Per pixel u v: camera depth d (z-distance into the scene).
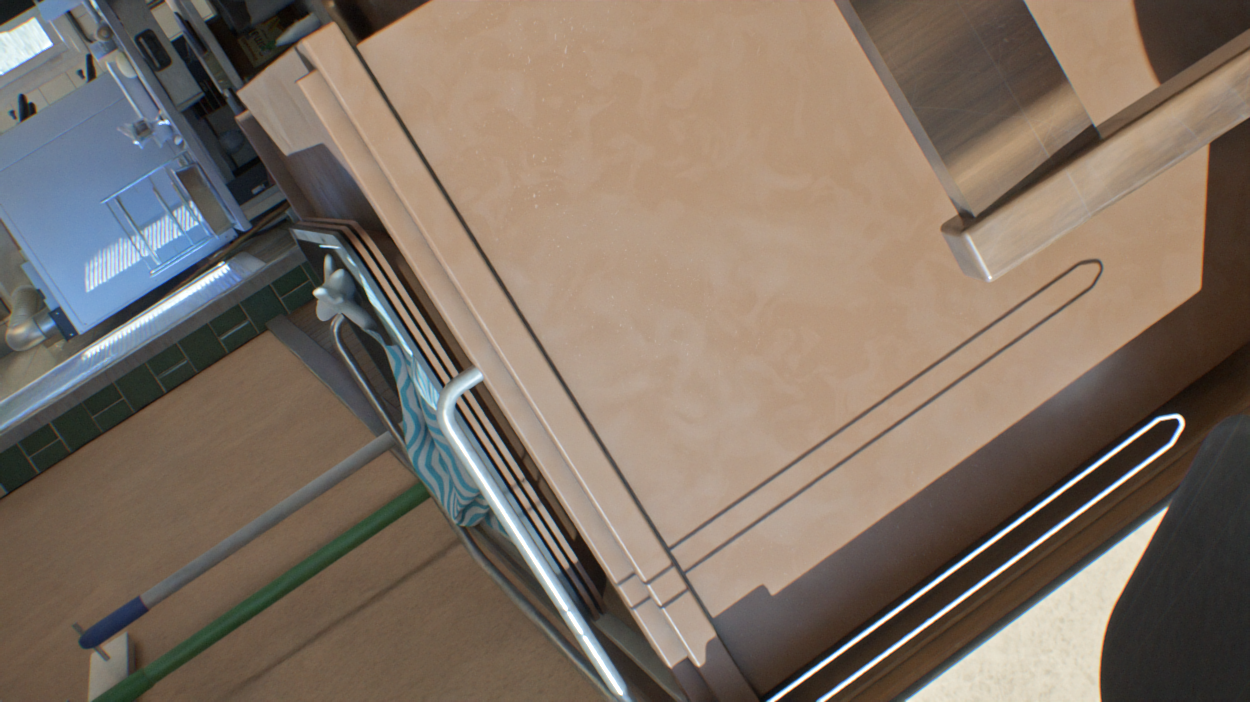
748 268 1.189
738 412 1.195
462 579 1.906
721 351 1.188
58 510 3.966
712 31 1.168
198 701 2.026
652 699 1.315
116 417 4.785
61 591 3.078
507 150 1.135
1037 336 1.256
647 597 1.187
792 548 1.215
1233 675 0.083
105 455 4.371
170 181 7.956
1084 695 1.178
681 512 1.189
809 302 1.204
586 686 1.464
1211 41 1.278
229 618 2.008
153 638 2.412
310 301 4.980
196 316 4.822
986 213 0.816
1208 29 1.276
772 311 1.196
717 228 1.180
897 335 1.225
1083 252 1.262
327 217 1.630
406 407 1.509
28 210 7.789
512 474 1.262
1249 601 0.082
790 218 1.195
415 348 1.227
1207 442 0.088
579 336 1.159
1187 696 0.087
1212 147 1.285
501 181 1.135
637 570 1.174
